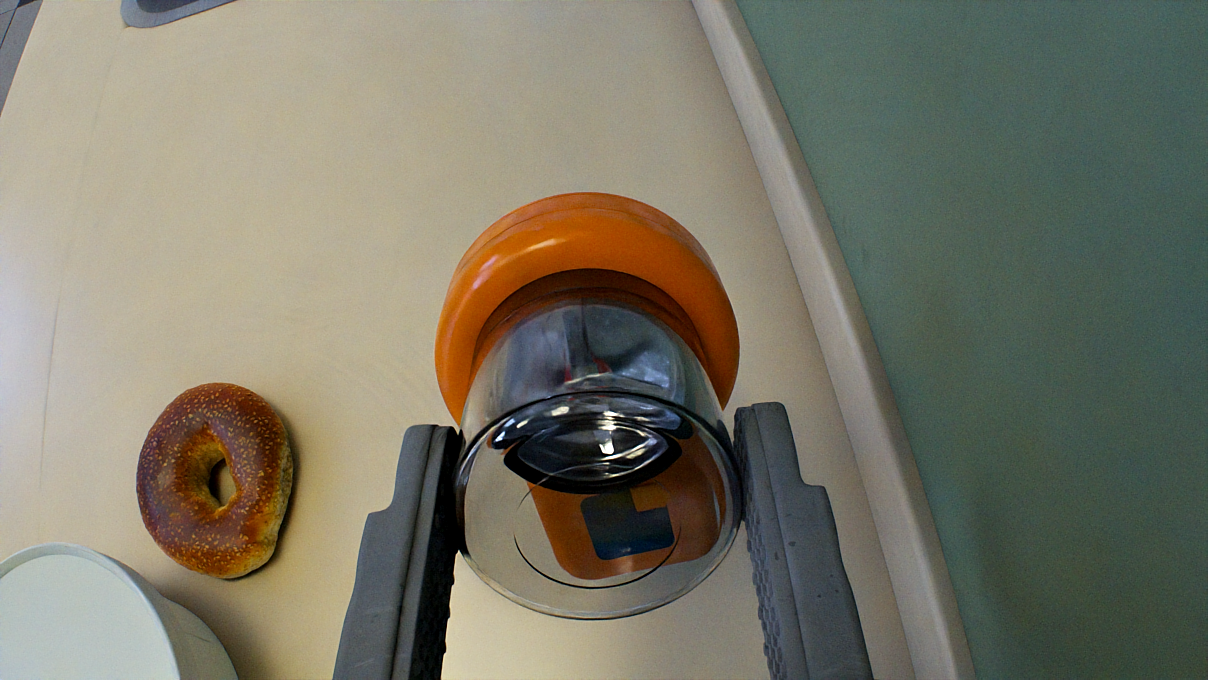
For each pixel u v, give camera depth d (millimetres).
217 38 565
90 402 433
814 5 345
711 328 209
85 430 425
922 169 280
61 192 510
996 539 270
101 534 397
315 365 435
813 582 136
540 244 198
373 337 441
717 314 209
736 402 413
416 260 460
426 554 149
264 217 482
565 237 197
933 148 267
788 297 437
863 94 317
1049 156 197
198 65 553
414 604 140
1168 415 164
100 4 611
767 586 140
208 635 358
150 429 396
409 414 420
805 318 431
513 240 200
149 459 382
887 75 289
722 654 359
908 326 324
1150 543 175
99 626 300
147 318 456
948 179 261
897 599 359
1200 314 147
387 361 434
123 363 443
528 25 540
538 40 533
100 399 434
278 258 468
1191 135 138
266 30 563
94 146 527
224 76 544
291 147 506
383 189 485
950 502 309
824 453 398
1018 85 203
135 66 563
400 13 556
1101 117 169
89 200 503
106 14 602
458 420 222
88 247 485
